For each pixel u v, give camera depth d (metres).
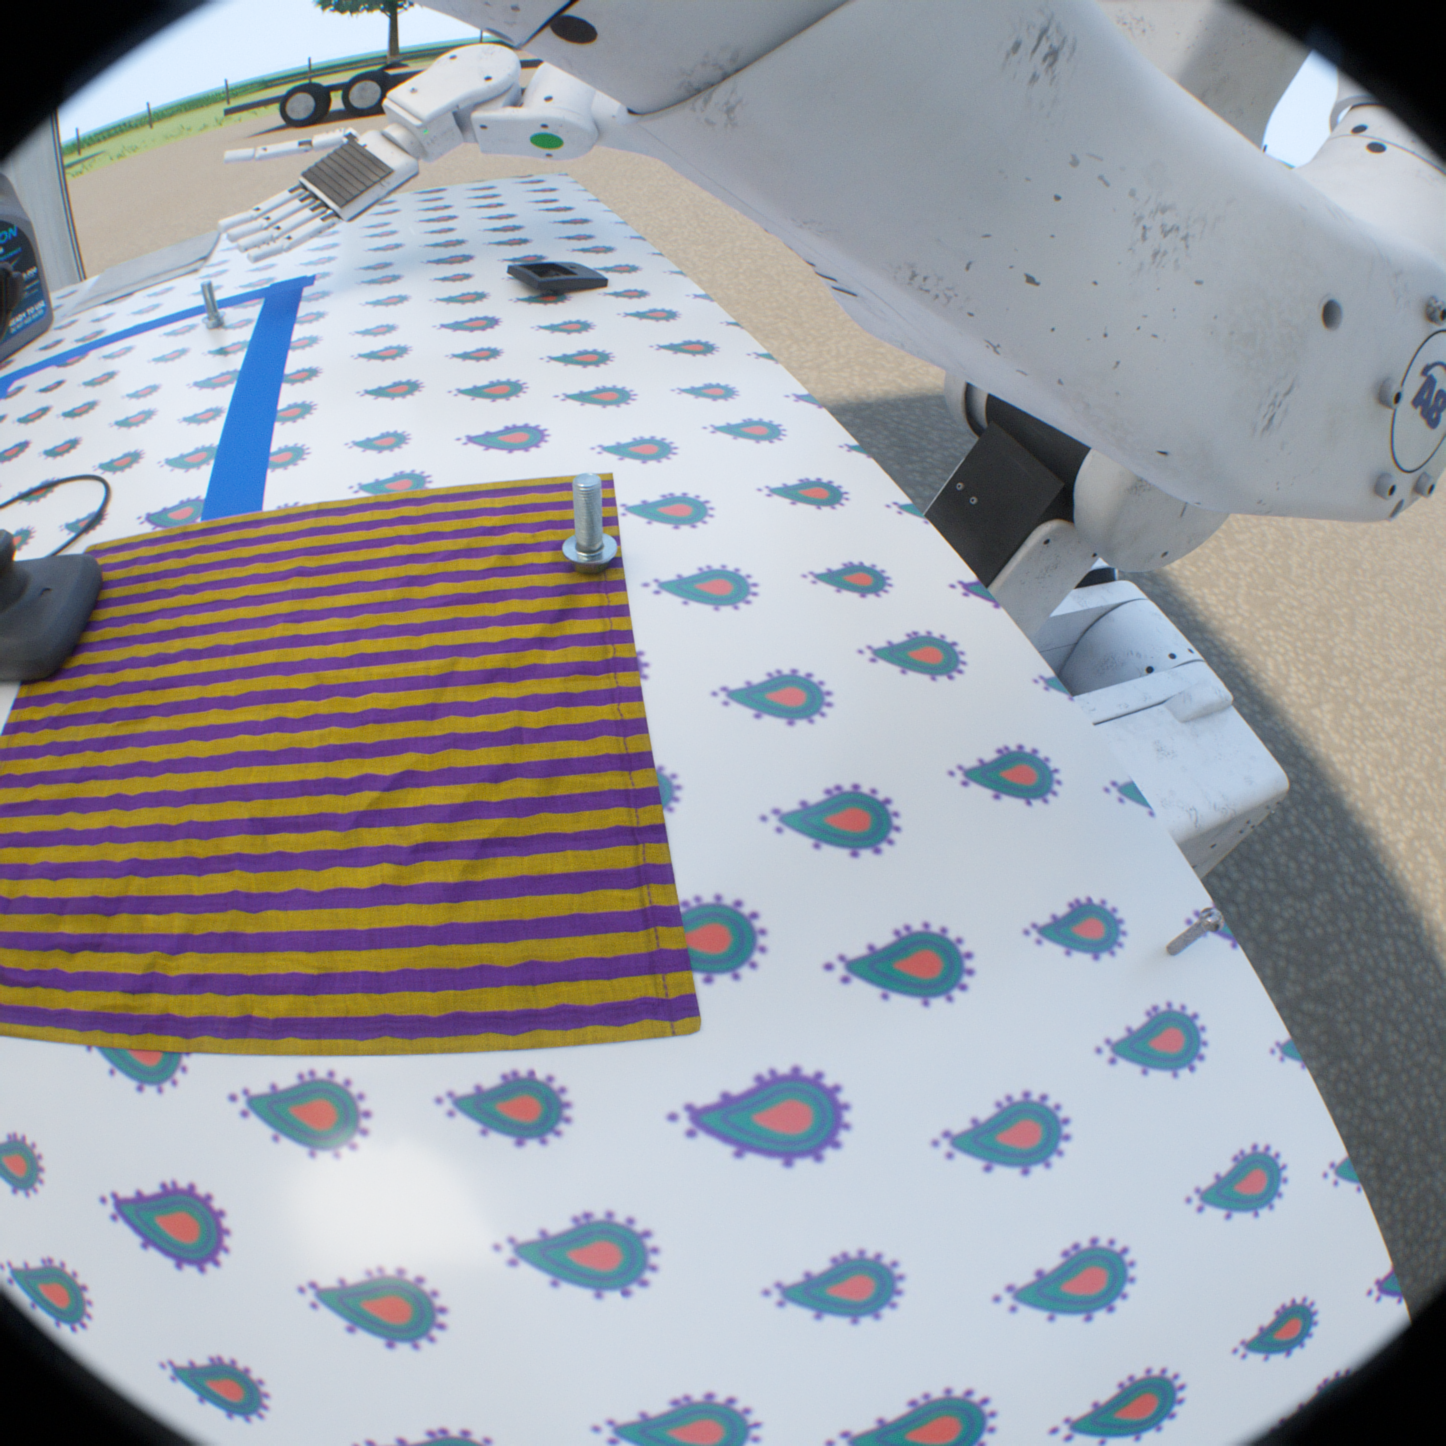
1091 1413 0.159
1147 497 0.511
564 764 0.308
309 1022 0.235
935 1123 0.231
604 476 0.426
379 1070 0.229
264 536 0.385
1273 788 0.783
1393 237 0.107
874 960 0.267
